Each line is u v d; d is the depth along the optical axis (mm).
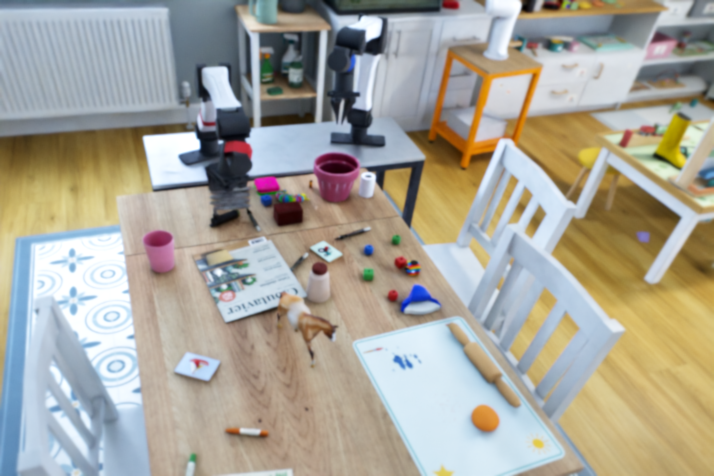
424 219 3061
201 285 1507
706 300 2733
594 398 2237
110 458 1425
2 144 3297
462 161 3460
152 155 1963
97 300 2425
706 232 3166
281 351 1356
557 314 1441
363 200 1869
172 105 3446
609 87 4124
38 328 1146
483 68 3104
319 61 3278
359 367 1338
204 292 1488
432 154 3606
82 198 2967
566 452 1212
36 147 3302
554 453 1205
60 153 3275
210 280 1517
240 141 1488
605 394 2256
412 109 3684
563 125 4056
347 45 1692
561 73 3894
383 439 1198
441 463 1166
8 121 3323
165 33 3173
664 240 3079
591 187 3038
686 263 2940
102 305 2406
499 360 1389
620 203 3328
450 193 3276
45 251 2634
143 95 3360
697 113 4348
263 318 1433
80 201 2946
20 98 3153
